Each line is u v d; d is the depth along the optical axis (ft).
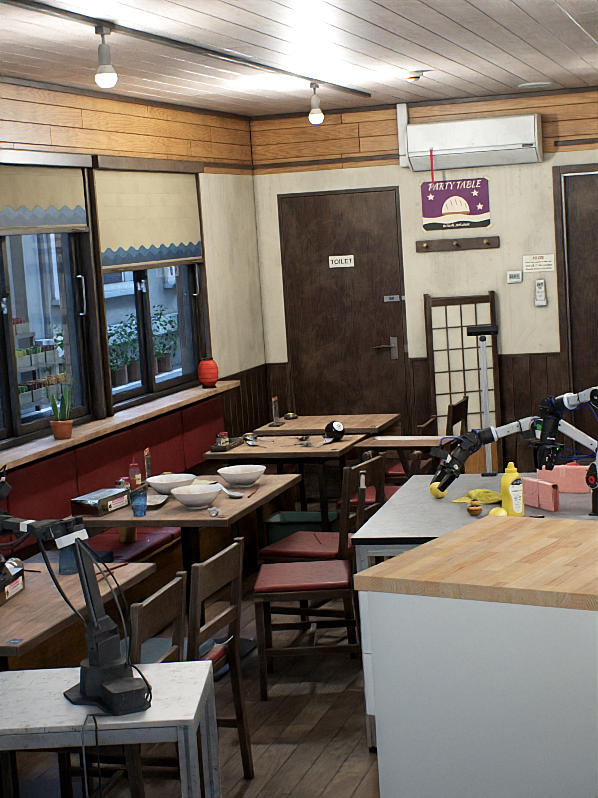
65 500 22.469
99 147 24.478
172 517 19.253
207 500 19.641
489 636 11.593
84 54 19.443
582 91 29.769
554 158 30.145
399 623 12.013
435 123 30.116
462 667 11.756
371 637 12.172
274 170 31.811
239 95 26.680
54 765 17.150
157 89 24.673
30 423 22.131
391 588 12.011
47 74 21.464
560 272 30.363
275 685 19.609
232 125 30.784
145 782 16.427
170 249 27.105
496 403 30.820
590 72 26.659
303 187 31.682
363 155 31.232
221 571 15.505
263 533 26.194
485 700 11.684
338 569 19.472
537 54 23.038
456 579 11.806
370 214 31.348
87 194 23.711
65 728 11.732
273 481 21.507
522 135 29.571
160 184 26.784
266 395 32.405
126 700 11.913
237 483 21.091
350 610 20.488
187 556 20.756
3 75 21.244
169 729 11.709
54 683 12.861
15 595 15.483
